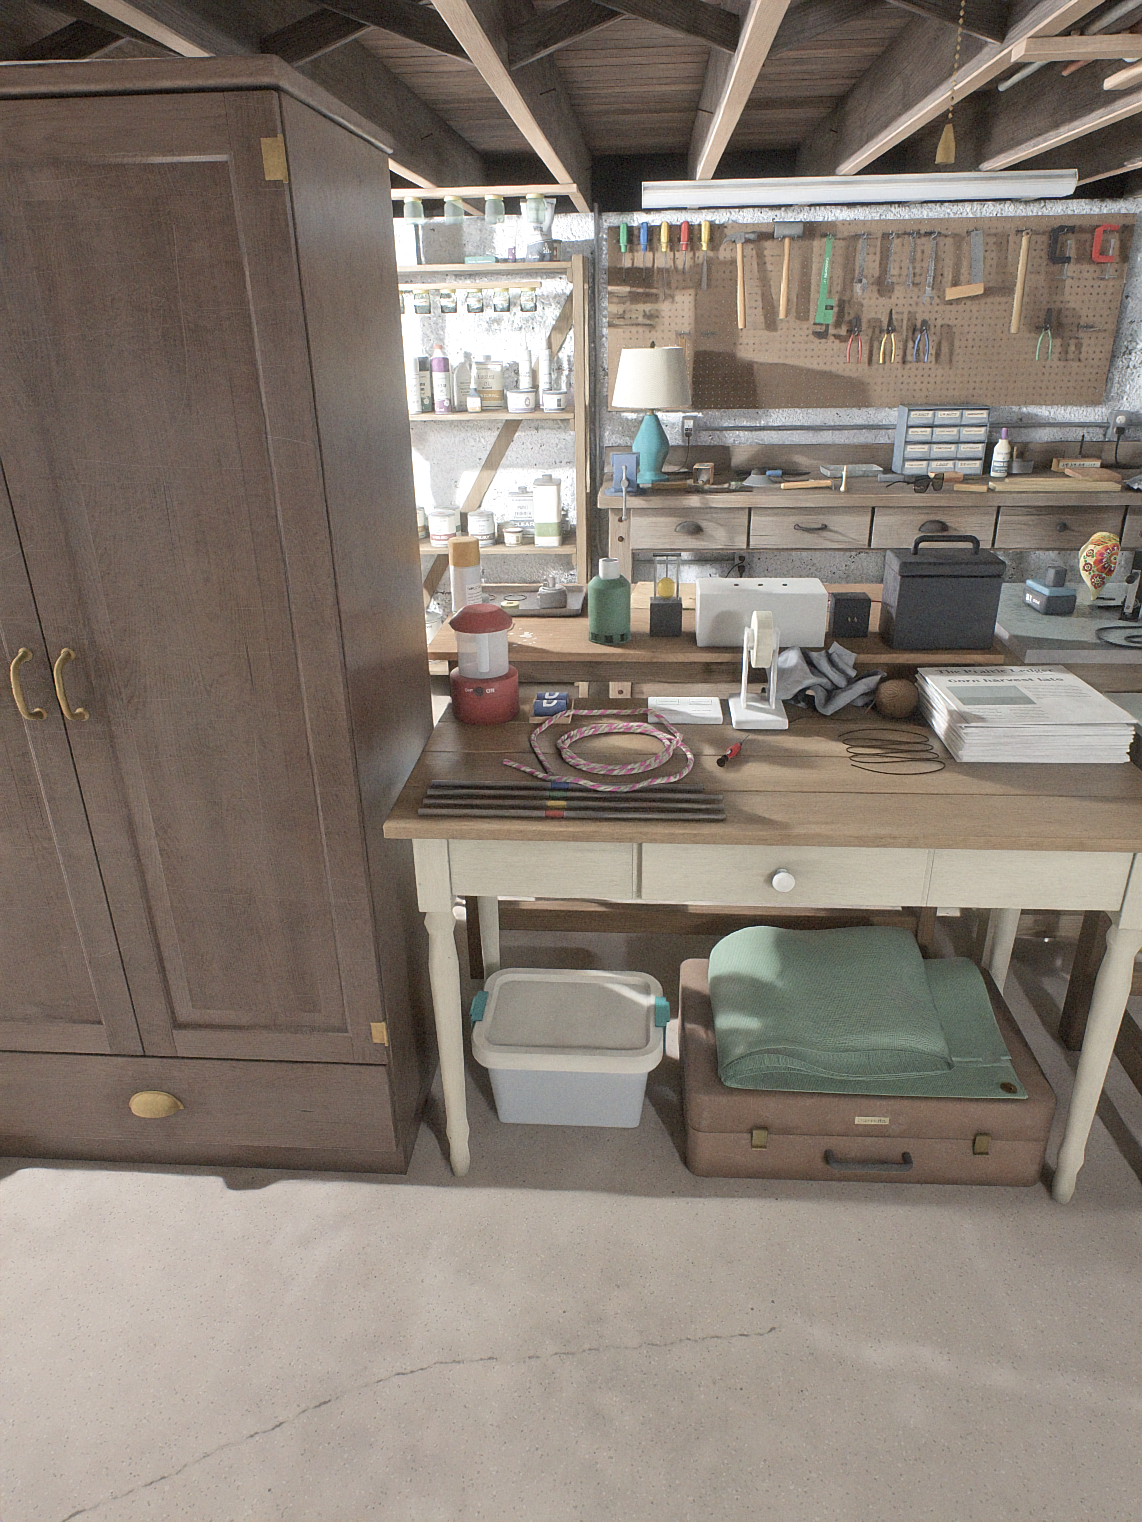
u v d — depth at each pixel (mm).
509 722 1939
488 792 1631
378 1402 1515
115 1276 1724
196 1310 1662
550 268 3597
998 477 3828
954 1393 1512
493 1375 1550
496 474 4225
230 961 1710
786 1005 1906
